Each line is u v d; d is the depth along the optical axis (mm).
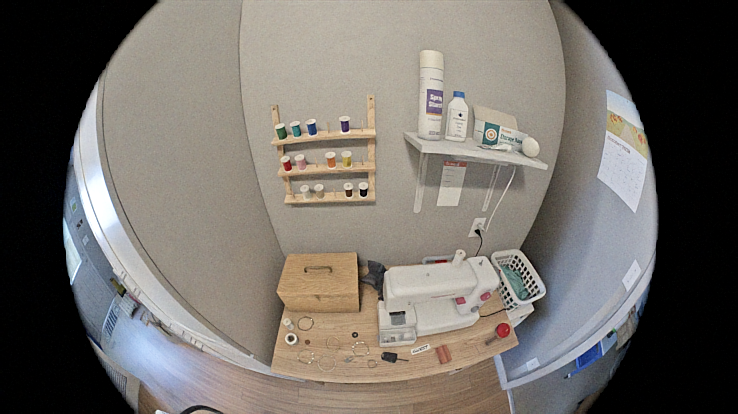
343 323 652
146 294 310
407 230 788
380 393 854
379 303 638
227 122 410
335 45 385
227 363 901
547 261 643
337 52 400
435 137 435
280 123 525
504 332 488
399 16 316
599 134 209
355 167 577
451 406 683
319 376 469
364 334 611
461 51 369
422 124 429
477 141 498
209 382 696
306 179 647
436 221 762
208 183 368
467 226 781
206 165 353
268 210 720
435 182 657
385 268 817
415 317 579
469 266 509
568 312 405
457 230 794
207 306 323
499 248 883
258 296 589
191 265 297
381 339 589
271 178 639
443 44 364
